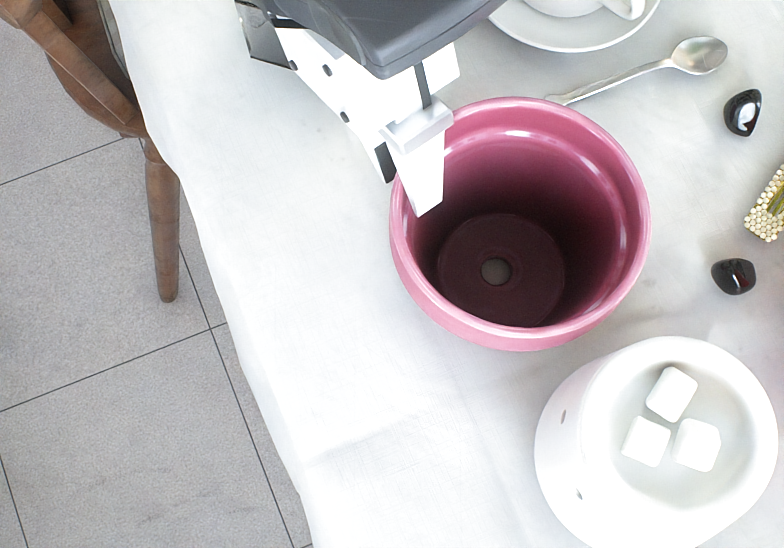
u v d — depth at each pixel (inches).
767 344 25.81
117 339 56.64
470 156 24.03
